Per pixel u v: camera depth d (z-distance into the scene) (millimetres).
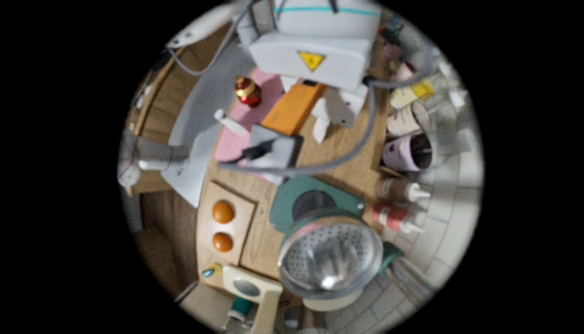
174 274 1070
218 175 352
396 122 274
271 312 215
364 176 352
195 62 662
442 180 175
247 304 284
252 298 306
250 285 308
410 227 196
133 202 942
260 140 102
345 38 57
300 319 212
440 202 166
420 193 184
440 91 173
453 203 127
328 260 97
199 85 529
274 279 340
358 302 237
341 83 82
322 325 176
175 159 422
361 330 126
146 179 582
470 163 94
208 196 334
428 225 179
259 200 350
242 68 530
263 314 198
